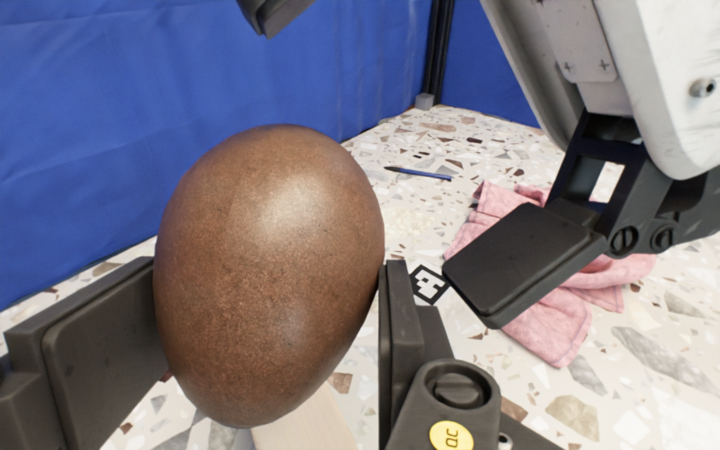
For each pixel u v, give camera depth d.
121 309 0.079
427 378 0.055
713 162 0.089
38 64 0.396
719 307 0.461
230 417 0.077
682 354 0.409
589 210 0.105
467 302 0.108
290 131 0.086
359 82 0.811
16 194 0.427
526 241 0.109
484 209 0.588
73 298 0.072
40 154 0.431
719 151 0.088
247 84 0.604
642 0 0.071
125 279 0.083
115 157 0.491
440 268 0.518
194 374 0.073
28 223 0.447
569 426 0.348
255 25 0.074
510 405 0.364
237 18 0.545
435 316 0.080
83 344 0.069
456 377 0.053
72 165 0.460
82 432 0.069
